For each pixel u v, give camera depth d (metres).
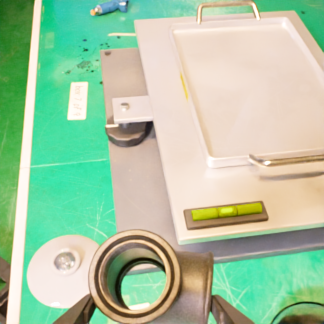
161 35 0.601
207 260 0.219
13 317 0.393
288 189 0.424
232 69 0.546
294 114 0.492
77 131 0.555
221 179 0.431
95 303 0.192
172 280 0.195
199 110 0.493
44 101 0.592
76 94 0.602
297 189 0.425
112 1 0.745
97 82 0.622
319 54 0.580
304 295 0.414
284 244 0.437
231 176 0.434
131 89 0.595
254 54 0.569
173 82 0.532
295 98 0.511
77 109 0.582
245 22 0.608
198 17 0.598
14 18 2.209
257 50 0.576
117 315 0.189
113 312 0.190
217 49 0.575
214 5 0.603
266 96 0.512
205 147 0.438
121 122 0.494
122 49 0.658
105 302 0.193
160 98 0.511
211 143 0.458
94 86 0.616
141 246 0.209
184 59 0.558
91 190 0.492
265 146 0.457
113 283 0.243
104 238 0.450
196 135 0.471
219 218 0.392
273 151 0.453
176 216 0.400
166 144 0.461
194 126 0.481
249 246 0.435
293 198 0.417
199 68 0.546
